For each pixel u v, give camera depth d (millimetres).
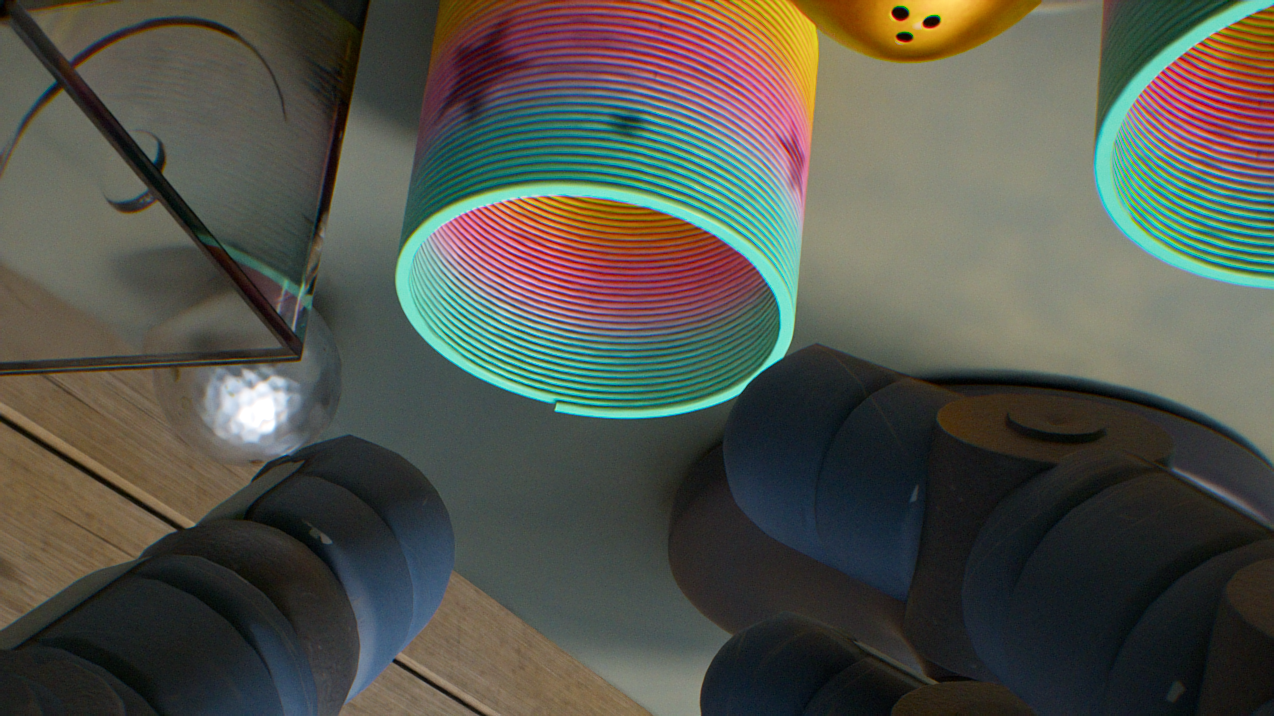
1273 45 273
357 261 385
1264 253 262
